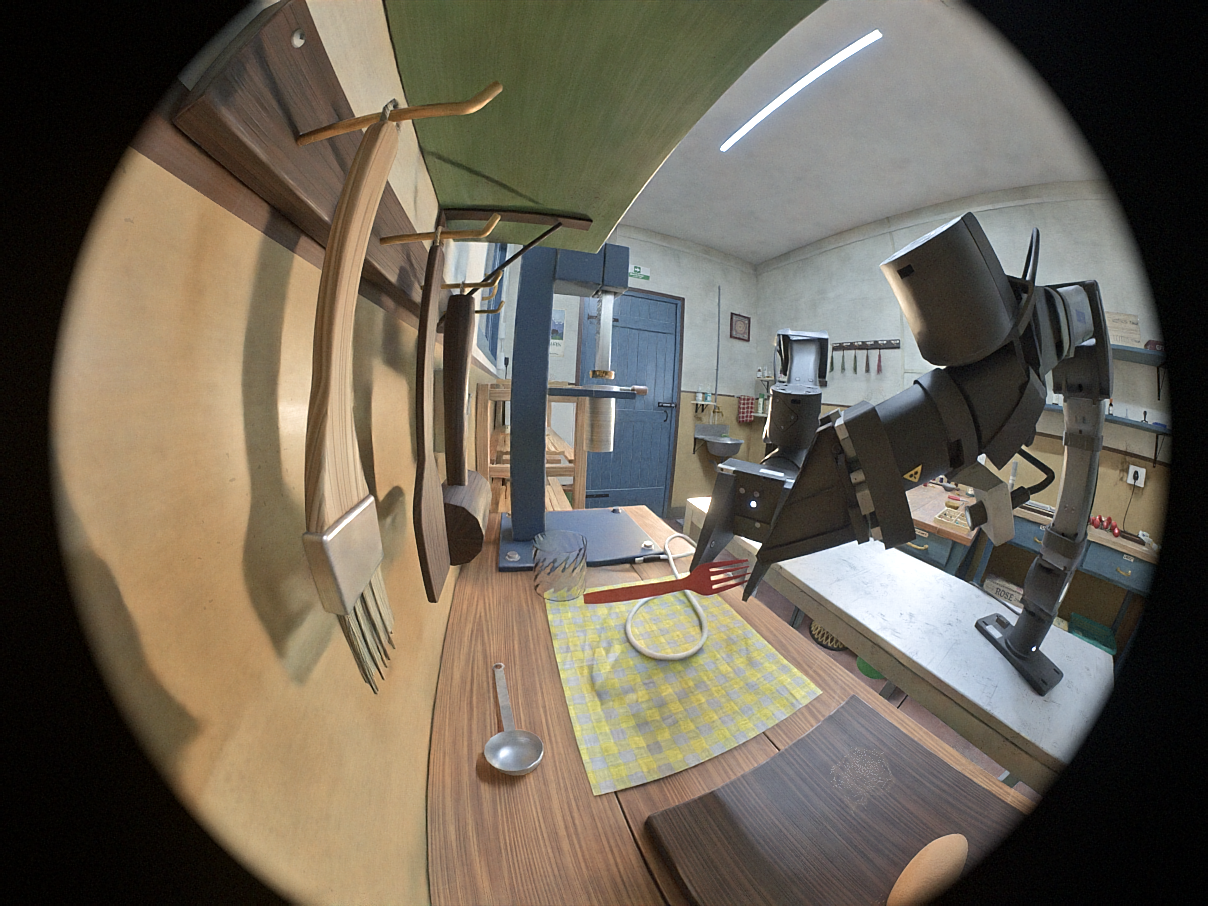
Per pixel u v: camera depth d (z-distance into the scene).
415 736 0.140
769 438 0.326
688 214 2.109
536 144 0.169
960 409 0.090
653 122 0.143
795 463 0.293
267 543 0.065
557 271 0.493
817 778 0.109
